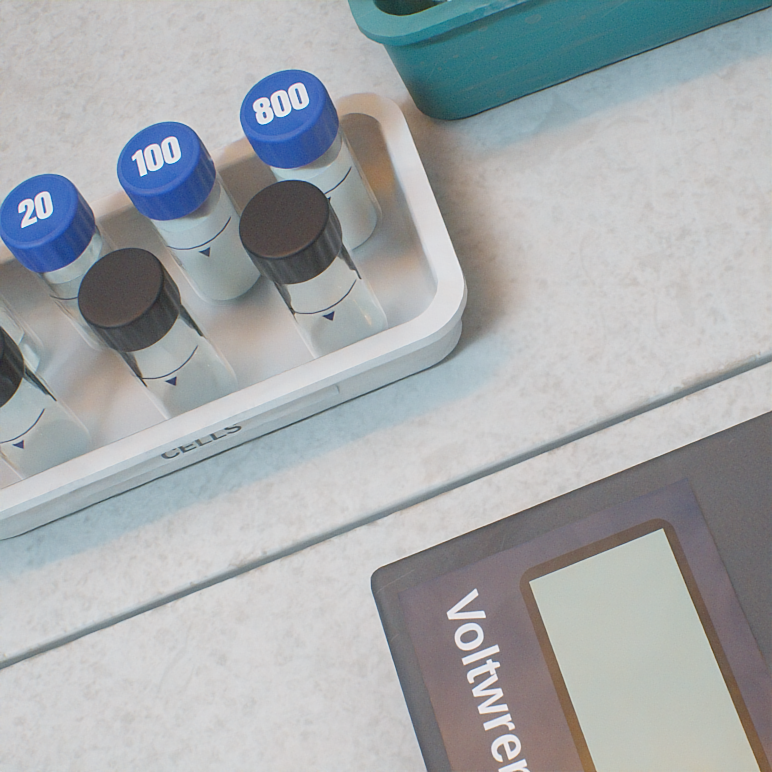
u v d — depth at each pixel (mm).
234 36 592
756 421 423
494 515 484
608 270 513
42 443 527
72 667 493
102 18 612
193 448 500
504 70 531
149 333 470
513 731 400
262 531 499
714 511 414
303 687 474
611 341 501
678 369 492
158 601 499
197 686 481
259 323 528
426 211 503
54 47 611
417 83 529
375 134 531
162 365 530
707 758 386
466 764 399
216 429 489
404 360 498
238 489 508
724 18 538
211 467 513
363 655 474
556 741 397
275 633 483
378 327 517
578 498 424
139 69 596
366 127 531
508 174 537
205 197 493
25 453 497
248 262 526
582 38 528
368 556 488
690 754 387
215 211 500
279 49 584
